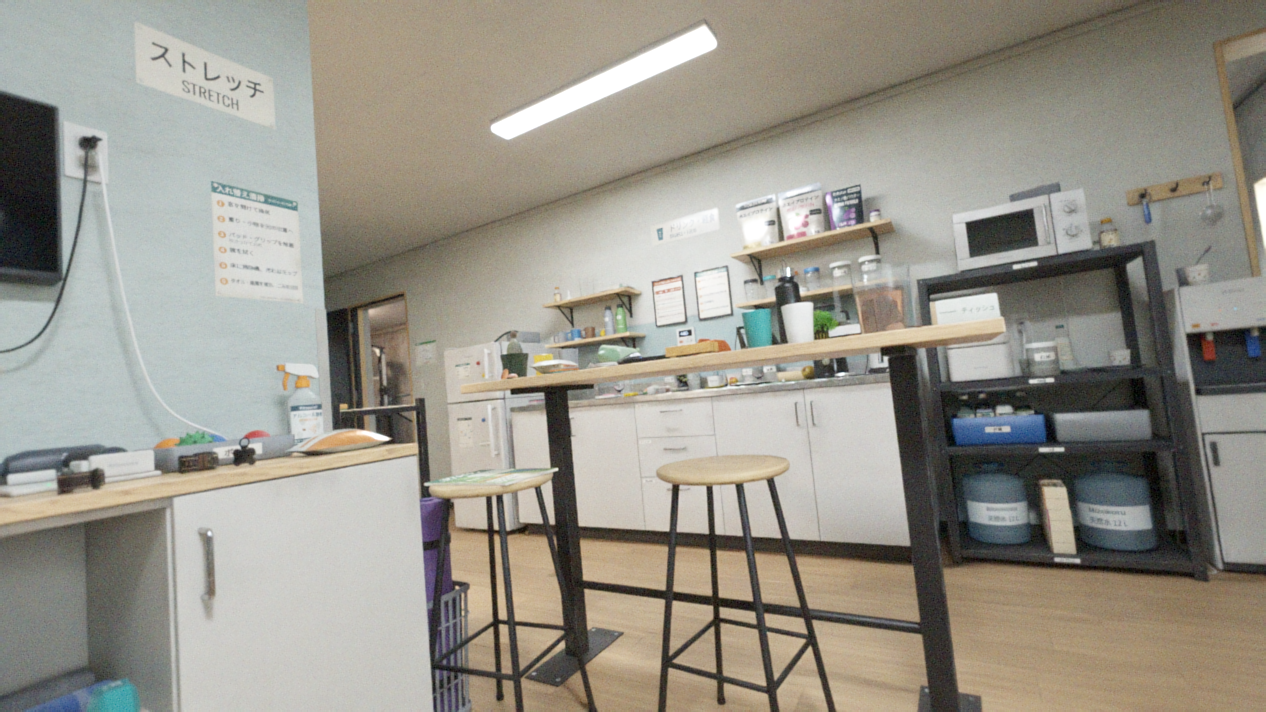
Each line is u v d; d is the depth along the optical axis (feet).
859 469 8.047
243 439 3.756
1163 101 7.757
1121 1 7.828
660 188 12.032
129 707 2.746
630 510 10.123
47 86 3.708
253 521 3.186
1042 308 8.464
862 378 7.998
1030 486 8.526
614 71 8.131
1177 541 7.402
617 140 10.673
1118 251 6.792
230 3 4.768
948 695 4.076
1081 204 7.101
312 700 3.349
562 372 5.122
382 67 7.762
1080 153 8.237
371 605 3.737
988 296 3.462
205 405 4.274
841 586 7.231
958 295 9.053
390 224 14.195
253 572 3.157
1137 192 7.857
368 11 6.665
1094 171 8.149
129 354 3.916
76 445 3.630
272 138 4.943
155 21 4.280
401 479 4.043
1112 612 5.832
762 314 4.304
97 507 2.622
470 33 7.226
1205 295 6.623
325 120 8.994
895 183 9.564
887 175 9.632
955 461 9.057
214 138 4.541
